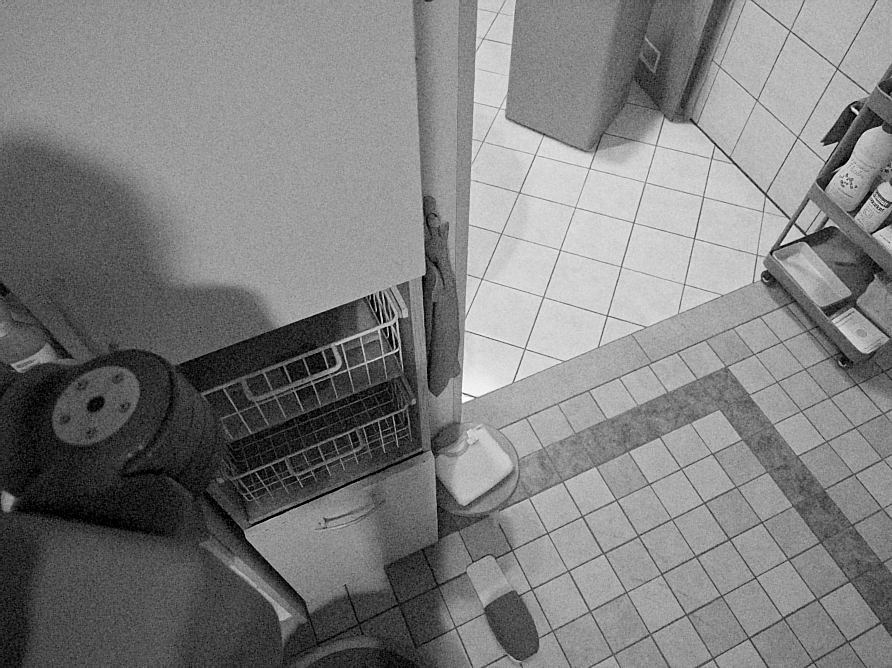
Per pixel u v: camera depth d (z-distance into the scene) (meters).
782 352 1.967
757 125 2.238
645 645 1.534
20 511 0.366
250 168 0.495
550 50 2.195
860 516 1.698
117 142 0.433
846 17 1.809
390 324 0.791
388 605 1.583
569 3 2.033
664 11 2.355
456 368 1.333
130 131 0.431
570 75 2.221
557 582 1.611
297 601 1.511
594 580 1.614
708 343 1.986
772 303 2.064
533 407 1.870
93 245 0.489
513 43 2.260
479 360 1.954
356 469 1.108
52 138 0.413
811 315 1.929
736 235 2.217
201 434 0.416
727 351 1.969
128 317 0.563
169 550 0.318
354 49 0.454
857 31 1.795
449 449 1.569
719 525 1.688
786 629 1.552
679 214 2.270
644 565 1.633
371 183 0.561
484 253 2.177
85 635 0.296
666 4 2.333
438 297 1.017
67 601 0.303
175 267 0.541
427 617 1.569
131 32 0.383
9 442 0.387
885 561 1.638
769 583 1.609
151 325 0.582
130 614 0.300
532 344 1.984
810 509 1.708
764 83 2.149
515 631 1.509
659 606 1.581
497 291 2.092
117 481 0.365
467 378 1.921
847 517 1.697
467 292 2.090
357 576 1.531
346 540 1.288
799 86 2.029
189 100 0.432
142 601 0.303
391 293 0.806
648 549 1.654
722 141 2.420
